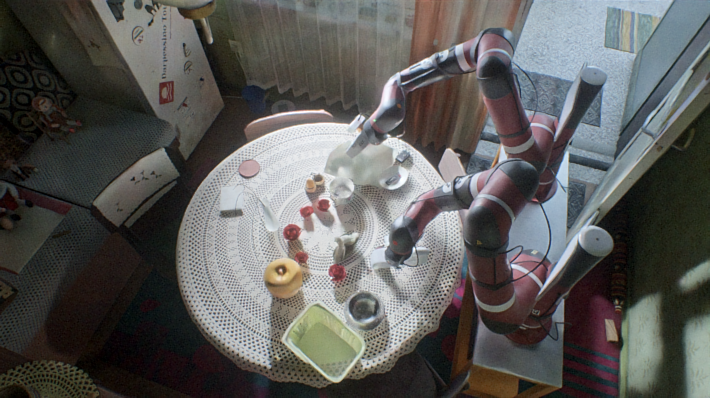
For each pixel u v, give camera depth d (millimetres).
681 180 2163
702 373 1623
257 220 1764
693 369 1678
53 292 1884
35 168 2110
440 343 2250
